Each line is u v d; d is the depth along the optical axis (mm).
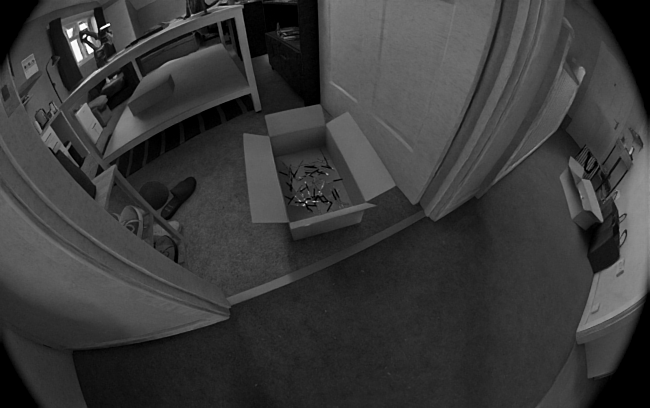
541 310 584
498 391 430
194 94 1257
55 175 144
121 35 2229
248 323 710
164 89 1250
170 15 2927
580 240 728
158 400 468
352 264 832
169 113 1146
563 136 1512
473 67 401
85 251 189
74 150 1227
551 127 1171
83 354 469
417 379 558
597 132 948
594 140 1065
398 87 723
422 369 578
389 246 866
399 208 966
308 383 584
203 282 629
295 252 868
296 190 1035
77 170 326
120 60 641
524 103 441
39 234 101
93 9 1021
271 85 1681
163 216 945
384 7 539
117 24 1948
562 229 809
